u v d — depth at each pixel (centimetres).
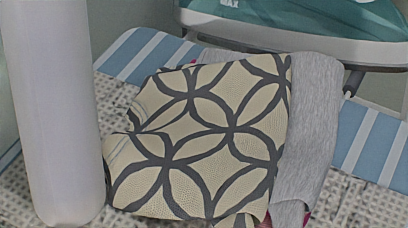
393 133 59.8
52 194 49.5
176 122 57.7
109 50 68.9
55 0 41.2
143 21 86.5
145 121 59.9
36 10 41.1
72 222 51.2
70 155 47.8
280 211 49.8
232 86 58.4
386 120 61.1
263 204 49.0
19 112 46.4
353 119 61.2
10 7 41.2
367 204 53.6
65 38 43.0
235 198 49.2
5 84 64.7
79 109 46.5
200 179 51.6
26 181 55.5
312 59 58.9
